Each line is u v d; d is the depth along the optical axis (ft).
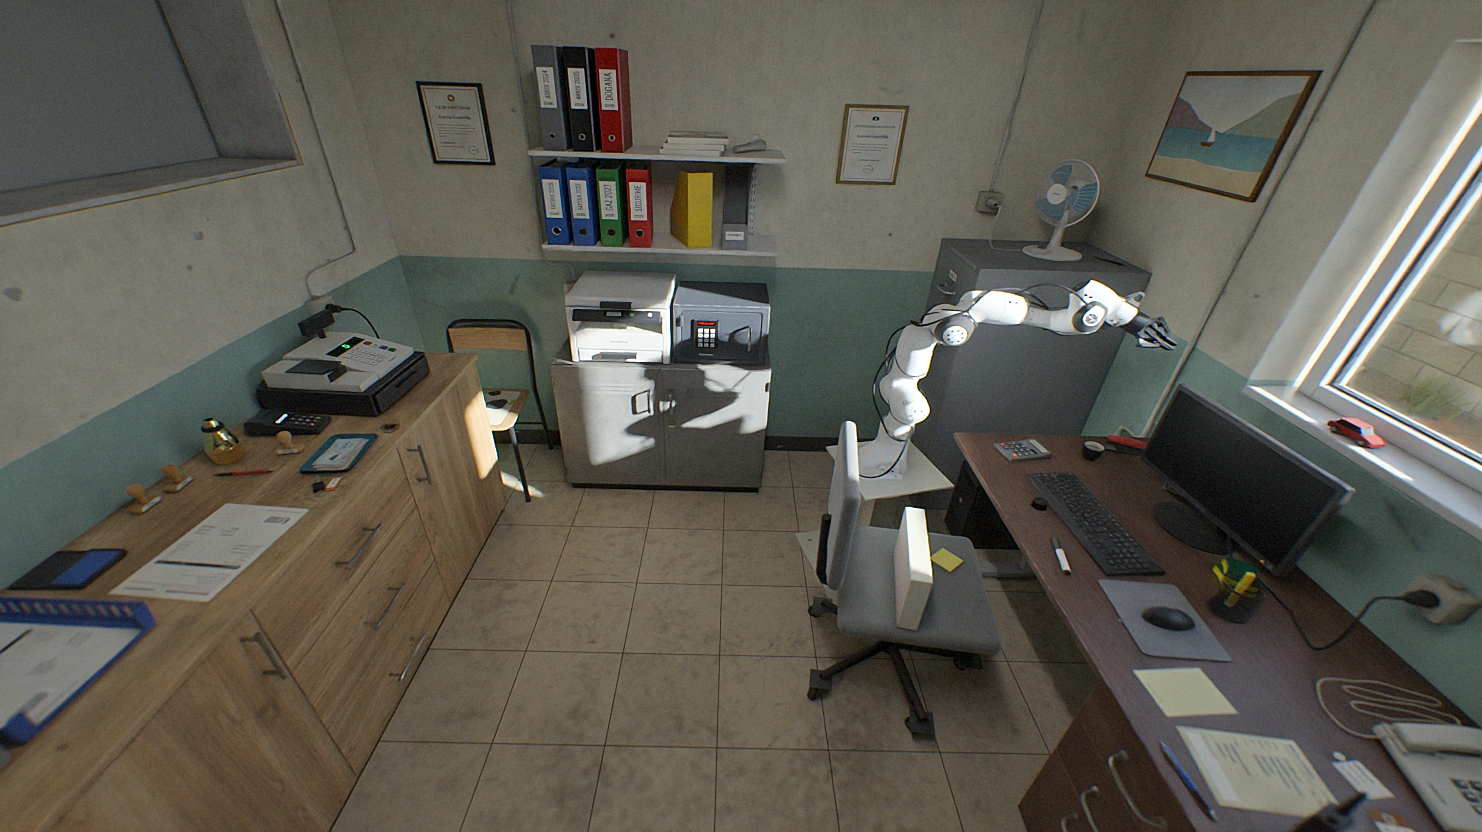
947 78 7.373
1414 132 4.567
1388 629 4.497
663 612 7.338
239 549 4.384
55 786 2.936
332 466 5.286
